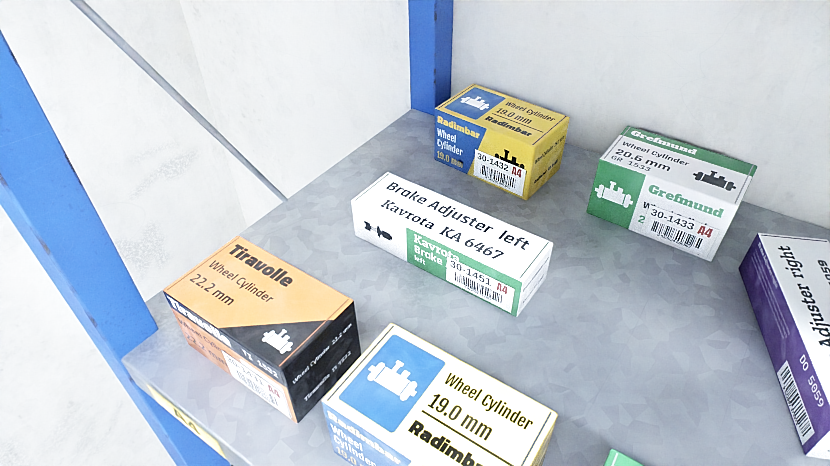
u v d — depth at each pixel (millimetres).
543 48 550
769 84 452
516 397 298
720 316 412
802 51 426
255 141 965
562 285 438
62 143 797
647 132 491
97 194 871
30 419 926
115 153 870
